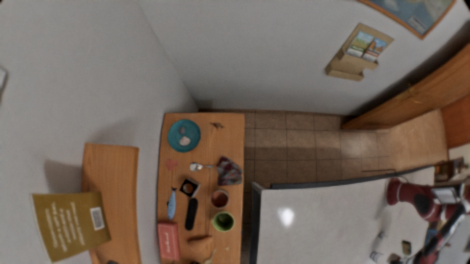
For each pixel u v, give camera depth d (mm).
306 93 1231
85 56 287
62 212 162
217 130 807
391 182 735
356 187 773
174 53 813
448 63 233
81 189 296
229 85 1189
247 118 1706
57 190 214
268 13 541
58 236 127
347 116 1634
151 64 670
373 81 881
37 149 169
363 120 1290
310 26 573
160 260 680
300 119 1689
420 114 933
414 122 1632
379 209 723
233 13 554
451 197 211
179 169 768
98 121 383
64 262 150
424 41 328
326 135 1641
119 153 316
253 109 1647
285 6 491
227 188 743
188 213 704
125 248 264
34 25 85
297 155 1604
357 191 767
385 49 550
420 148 1525
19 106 113
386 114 1094
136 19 469
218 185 747
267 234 742
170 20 573
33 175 149
